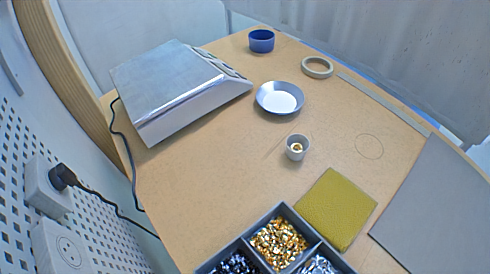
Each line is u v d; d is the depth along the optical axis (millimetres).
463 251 286
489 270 238
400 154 441
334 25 792
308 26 882
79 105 571
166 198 386
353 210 357
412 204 362
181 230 350
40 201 198
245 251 327
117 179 741
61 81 483
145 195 388
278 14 964
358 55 769
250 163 433
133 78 456
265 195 392
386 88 1333
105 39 1387
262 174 418
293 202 383
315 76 598
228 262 309
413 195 373
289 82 550
